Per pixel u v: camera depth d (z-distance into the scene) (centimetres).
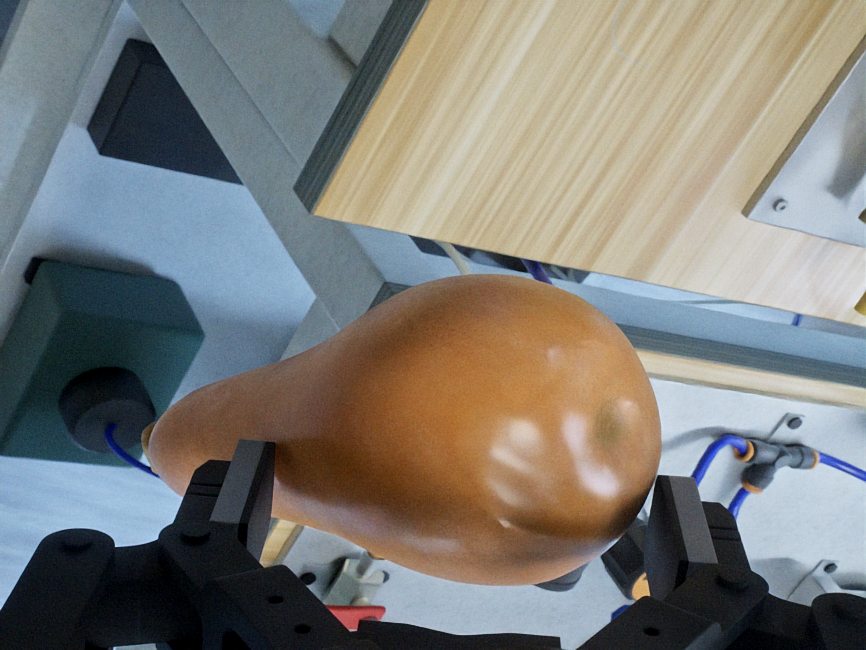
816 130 67.8
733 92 65.4
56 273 119.1
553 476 27.1
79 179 118.9
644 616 23.5
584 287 78.0
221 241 127.6
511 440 26.7
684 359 72.3
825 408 77.8
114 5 112.0
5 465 166.0
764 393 75.7
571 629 82.2
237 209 126.1
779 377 75.8
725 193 69.1
